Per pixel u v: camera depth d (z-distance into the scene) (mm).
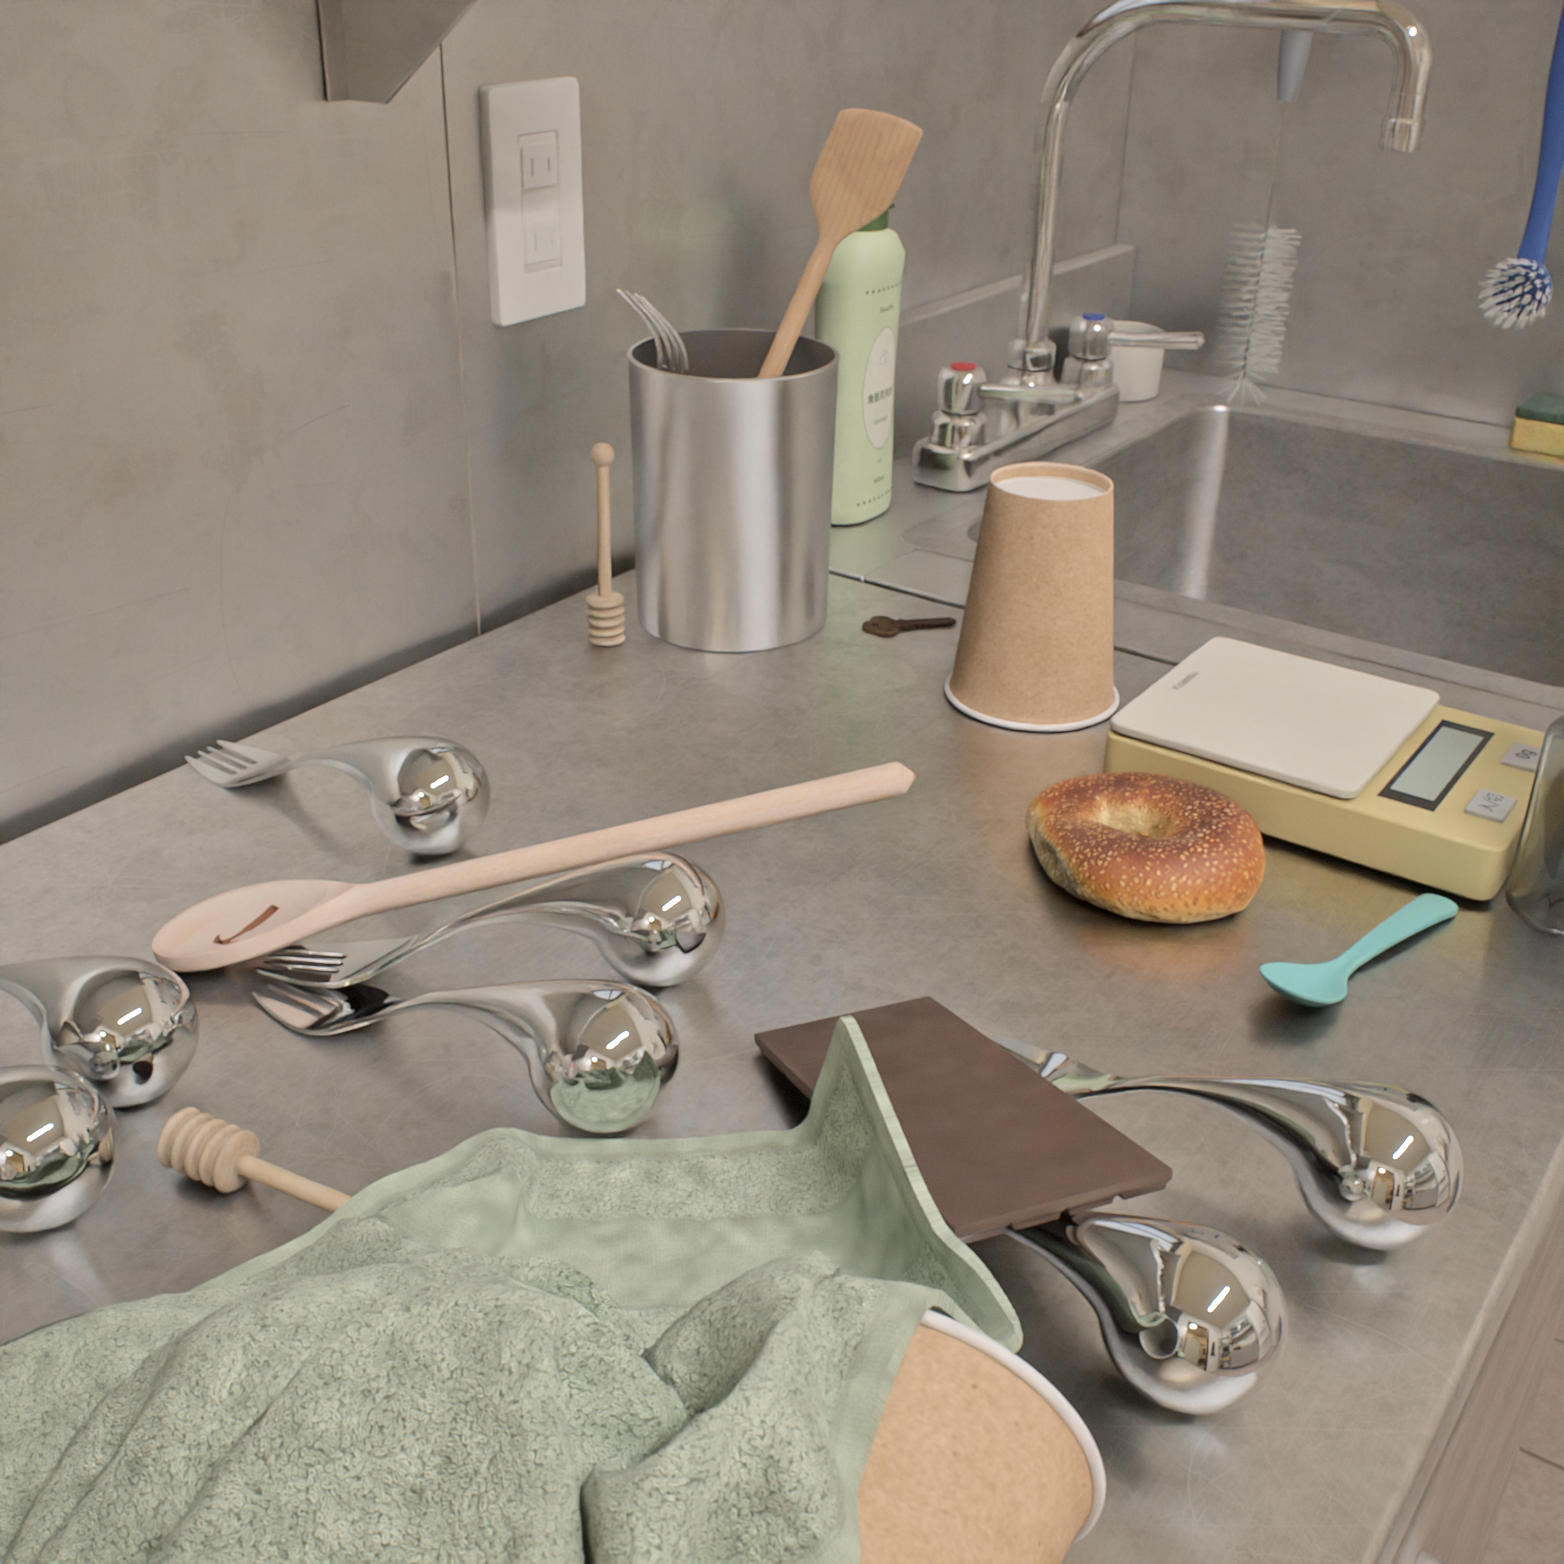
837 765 812
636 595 1001
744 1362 362
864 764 813
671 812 768
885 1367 364
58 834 741
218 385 774
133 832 744
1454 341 1358
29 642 732
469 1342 366
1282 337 1438
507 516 957
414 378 870
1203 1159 564
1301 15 1040
